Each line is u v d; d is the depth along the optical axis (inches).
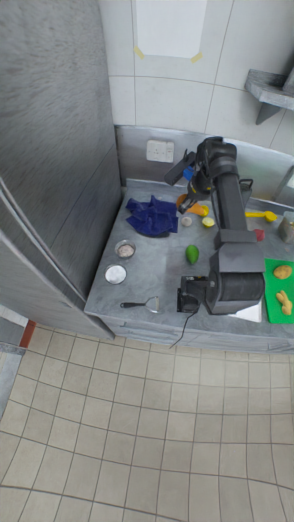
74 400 44.23
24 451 36.20
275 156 28.12
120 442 39.42
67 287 21.42
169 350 53.22
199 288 17.34
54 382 46.18
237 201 12.02
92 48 14.94
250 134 26.07
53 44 10.63
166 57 18.89
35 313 36.12
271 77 18.53
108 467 35.95
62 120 14.17
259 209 38.18
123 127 28.42
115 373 49.04
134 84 22.33
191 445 39.59
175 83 21.65
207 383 48.53
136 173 36.32
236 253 10.93
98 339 53.77
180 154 31.54
